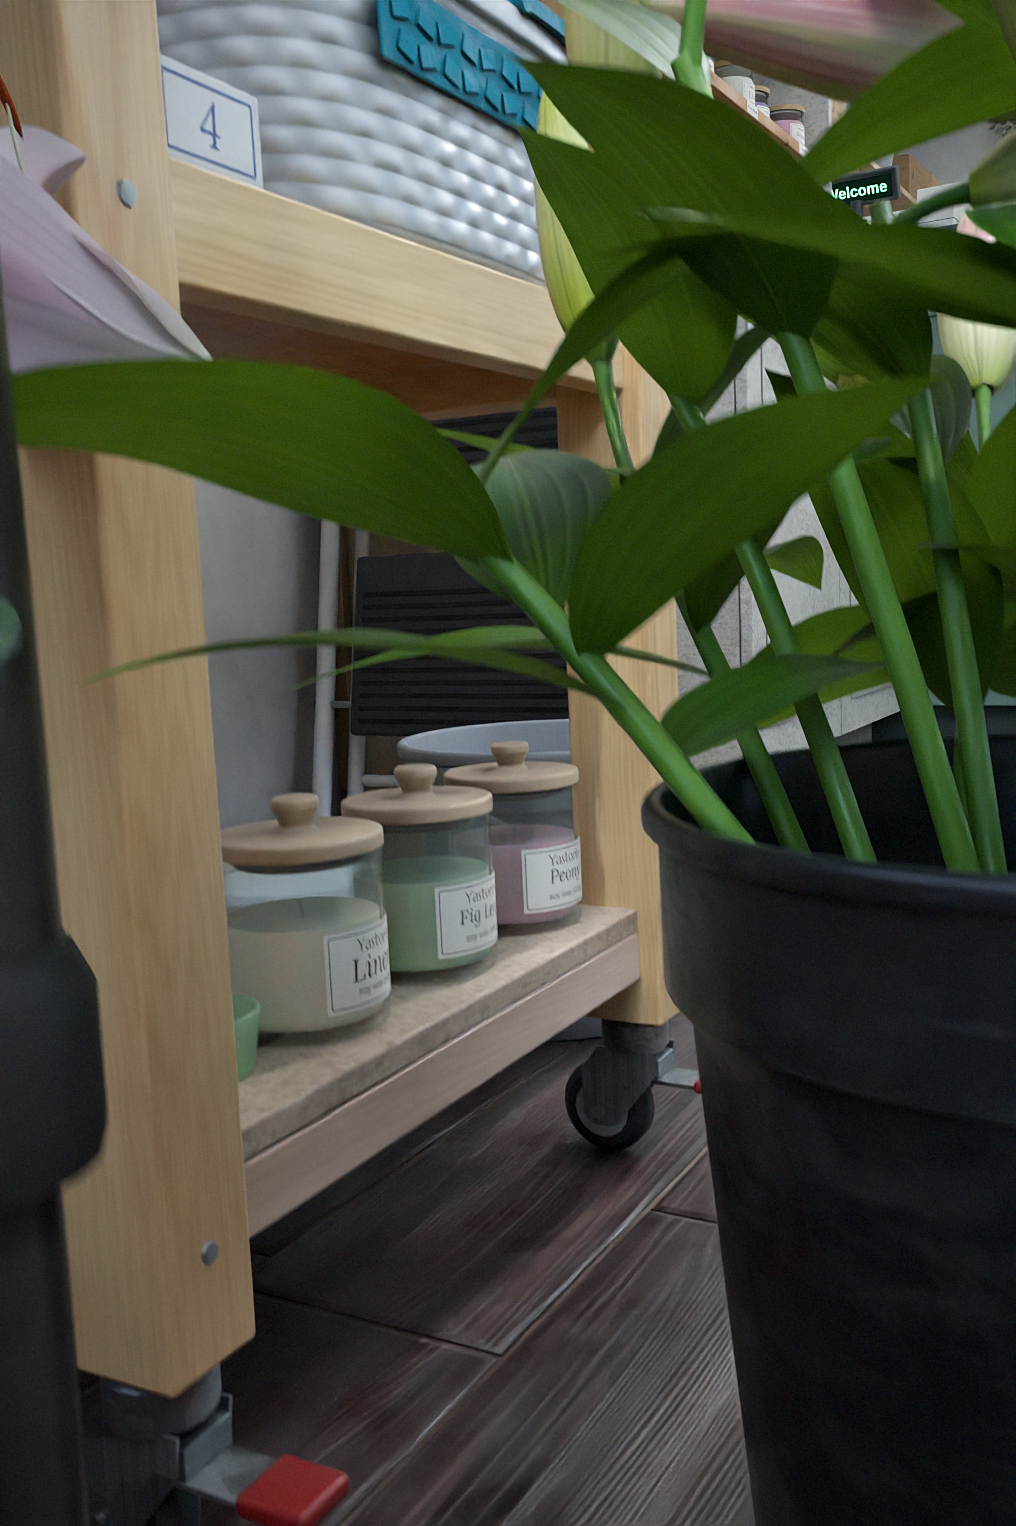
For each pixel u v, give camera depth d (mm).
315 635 354
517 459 437
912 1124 309
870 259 194
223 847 604
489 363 678
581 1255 756
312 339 739
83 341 344
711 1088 380
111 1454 505
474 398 844
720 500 304
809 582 611
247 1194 525
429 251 615
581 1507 553
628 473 469
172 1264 473
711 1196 820
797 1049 321
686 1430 599
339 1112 575
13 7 425
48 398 271
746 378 1876
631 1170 860
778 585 2002
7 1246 171
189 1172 479
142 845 455
